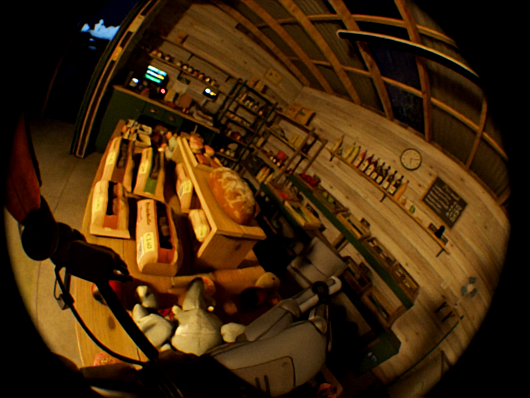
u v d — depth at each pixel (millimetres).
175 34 1893
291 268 1410
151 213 536
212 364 82
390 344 1288
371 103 2404
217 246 587
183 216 794
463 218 1294
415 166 1806
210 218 556
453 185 1435
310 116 2838
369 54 1336
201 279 357
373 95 2139
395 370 1322
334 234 2447
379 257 1654
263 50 2603
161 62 2085
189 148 851
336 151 2660
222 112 2828
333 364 1361
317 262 1393
